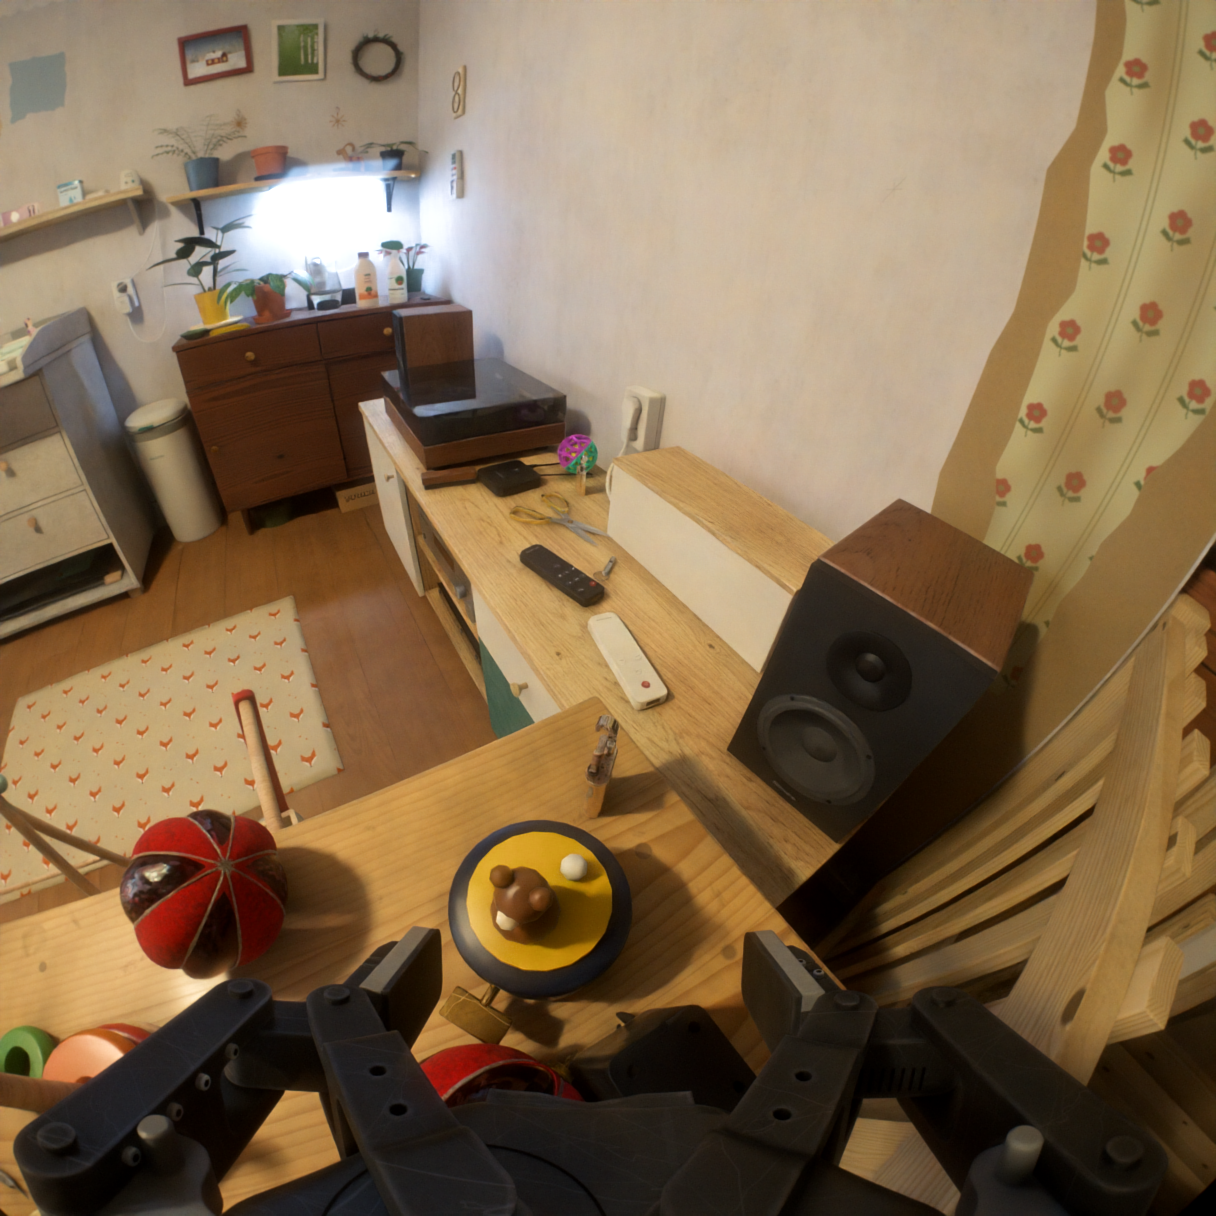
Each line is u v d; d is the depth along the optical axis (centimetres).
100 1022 15.3
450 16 97.3
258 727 66.7
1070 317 32.4
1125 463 32.5
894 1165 9.8
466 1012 19.0
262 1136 13.8
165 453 143.0
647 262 79.3
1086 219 26.8
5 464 88.8
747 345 68.8
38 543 107.6
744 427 75.2
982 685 27.0
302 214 142.5
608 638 62.4
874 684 34.5
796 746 44.1
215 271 124.2
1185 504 28.2
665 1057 15.1
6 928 16.8
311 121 121.8
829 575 34.1
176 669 118.4
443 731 114.3
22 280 92.6
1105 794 22.2
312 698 117.3
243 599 144.6
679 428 88.2
